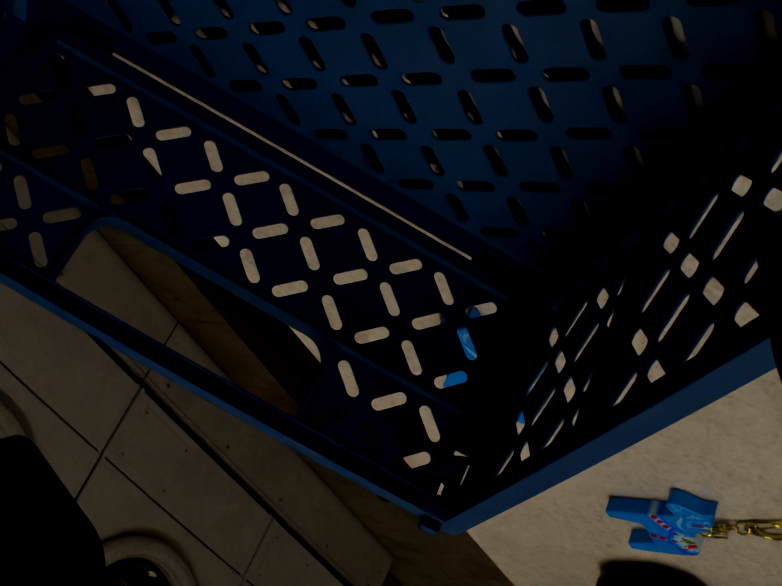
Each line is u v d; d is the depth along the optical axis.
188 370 0.379
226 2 0.379
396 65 0.370
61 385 2.435
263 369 2.782
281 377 2.775
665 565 0.652
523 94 0.356
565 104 0.351
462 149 0.393
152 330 2.682
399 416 0.394
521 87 0.354
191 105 0.416
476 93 0.365
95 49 0.412
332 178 0.458
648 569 0.654
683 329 0.278
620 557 0.670
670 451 0.530
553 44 0.332
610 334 0.321
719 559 0.613
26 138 0.390
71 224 0.382
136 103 0.472
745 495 0.536
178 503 2.766
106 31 0.417
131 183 0.397
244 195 0.411
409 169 0.416
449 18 0.343
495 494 0.339
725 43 0.302
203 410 2.846
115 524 2.579
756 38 0.295
